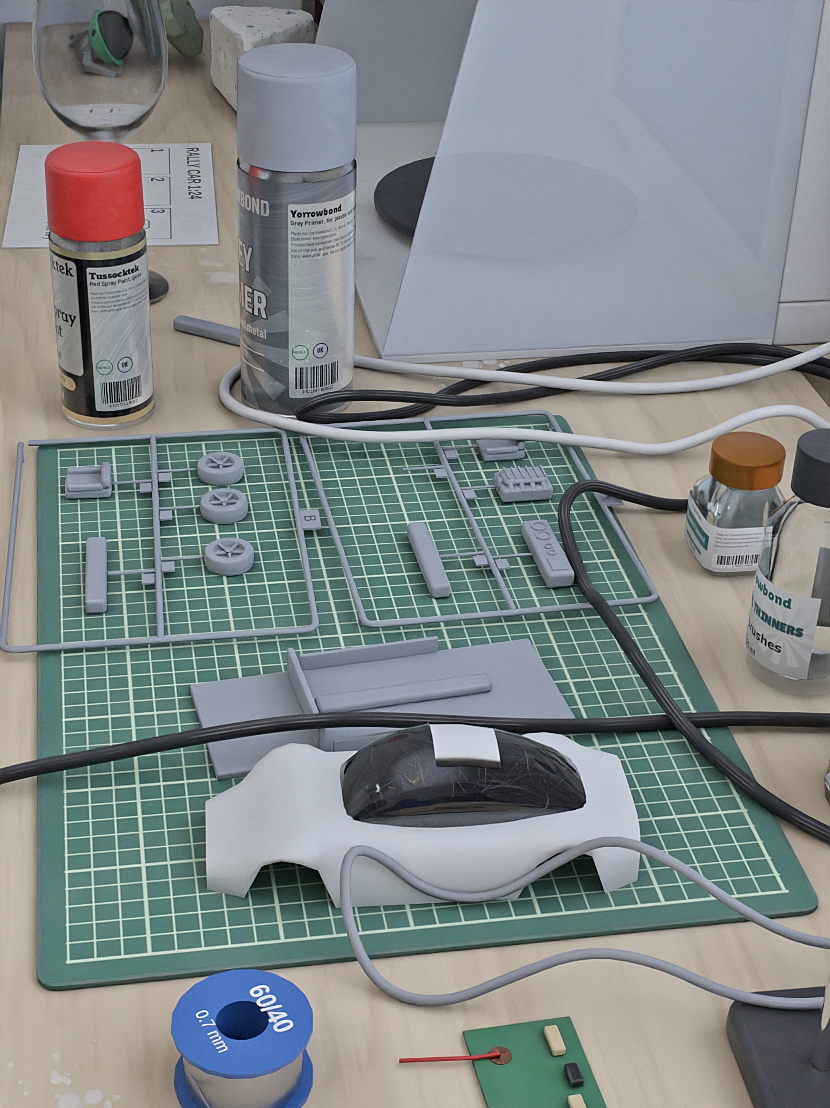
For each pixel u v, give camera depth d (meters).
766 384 1.100
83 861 0.711
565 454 1.009
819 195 1.095
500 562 0.898
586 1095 0.620
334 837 0.688
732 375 1.088
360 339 1.136
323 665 0.820
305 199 0.969
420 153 1.416
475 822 0.695
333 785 0.711
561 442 0.997
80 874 0.704
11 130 1.449
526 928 0.687
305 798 0.704
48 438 1.012
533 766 0.702
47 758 0.746
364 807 0.693
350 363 1.044
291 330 1.008
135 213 0.969
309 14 1.522
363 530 0.932
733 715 0.796
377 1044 0.639
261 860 0.685
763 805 0.749
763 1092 0.609
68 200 0.953
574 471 0.993
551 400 1.072
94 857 0.713
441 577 0.880
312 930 0.682
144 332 1.008
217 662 0.828
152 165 1.387
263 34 1.461
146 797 0.745
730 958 0.681
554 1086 0.623
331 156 0.963
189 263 1.230
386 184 1.308
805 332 1.144
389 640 0.848
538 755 0.709
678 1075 0.631
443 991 0.662
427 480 0.979
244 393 1.050
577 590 0.890
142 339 1.008
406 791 0.689
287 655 0.810
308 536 0.925
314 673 0.817
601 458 1.013
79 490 0.945
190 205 1.318
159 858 0.714
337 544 0.906
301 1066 0.617
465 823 0.694
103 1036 0.638
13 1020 0.643
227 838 0.702
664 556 0.926
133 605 0.866
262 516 0.941
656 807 0.750
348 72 0.951
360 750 0.718
